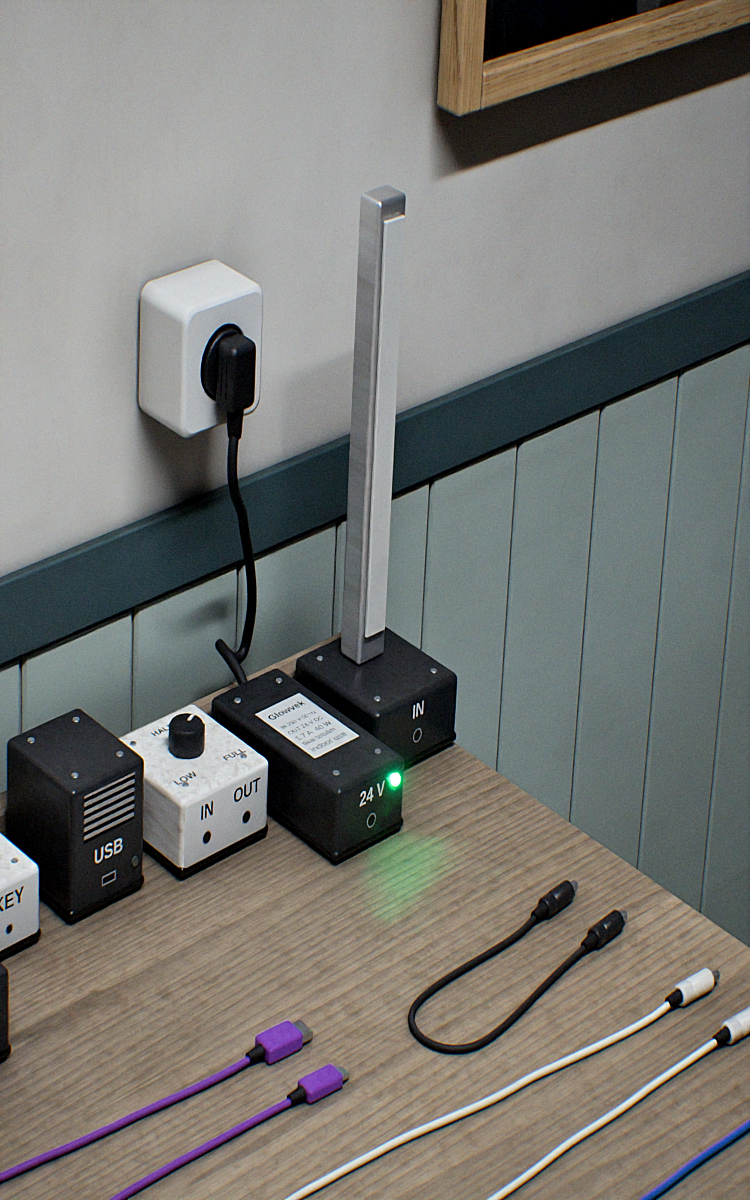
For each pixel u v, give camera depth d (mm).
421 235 1986
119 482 1844
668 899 1801
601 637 2262
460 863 1819
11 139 1702
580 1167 1582
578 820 2309
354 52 1890
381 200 1807
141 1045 1646
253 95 1835
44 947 1717
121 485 1846
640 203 2152
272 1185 1553
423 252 1993
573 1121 1615
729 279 2254
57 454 1798
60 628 1830
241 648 1937
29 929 1710
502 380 2080
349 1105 1614
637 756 2344
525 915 1776
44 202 1734
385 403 1854
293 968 1716
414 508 2055
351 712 1884
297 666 1918
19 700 1830
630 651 2296
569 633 2230
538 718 2232
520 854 1831
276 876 1794
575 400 2148
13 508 1784
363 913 1767
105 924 1740
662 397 2233
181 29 1775
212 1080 1618
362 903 1776
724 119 2198
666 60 2128
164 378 1805
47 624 1821
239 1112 1602
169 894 1770
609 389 2175
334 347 1954
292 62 1851
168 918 1749
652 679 2335
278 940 1738
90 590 1840
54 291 1759
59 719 1770
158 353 1804
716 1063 1667
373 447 1861
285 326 1914
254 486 1923
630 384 2192
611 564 2245
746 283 2264
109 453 1830
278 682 1890
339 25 1873
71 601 1831
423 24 1930
